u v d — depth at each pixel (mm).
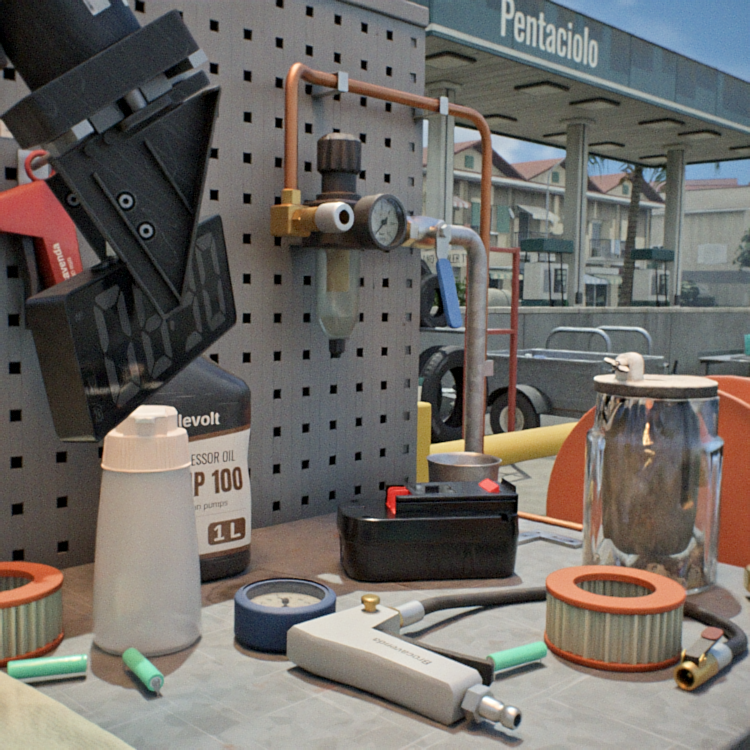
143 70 367
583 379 6444
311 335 944
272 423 917
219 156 849
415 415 1066
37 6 368
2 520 730
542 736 489
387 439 1035
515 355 5993
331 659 547
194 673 563
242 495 750
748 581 713
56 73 380
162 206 400
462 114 1027
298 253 924
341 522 759
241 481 748
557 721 506
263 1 871
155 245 402
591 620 581
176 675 560
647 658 575
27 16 370
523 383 6809
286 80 832
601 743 482
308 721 502
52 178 431
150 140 393
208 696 531
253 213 881
